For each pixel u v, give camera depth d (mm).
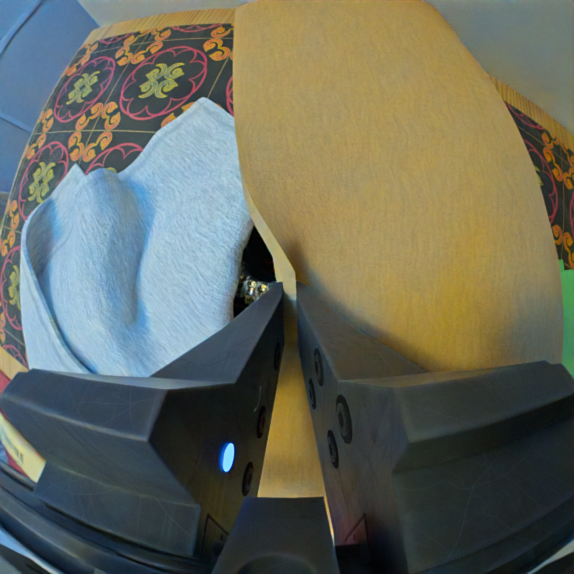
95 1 110
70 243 127
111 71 148
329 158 97
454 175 87
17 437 144
